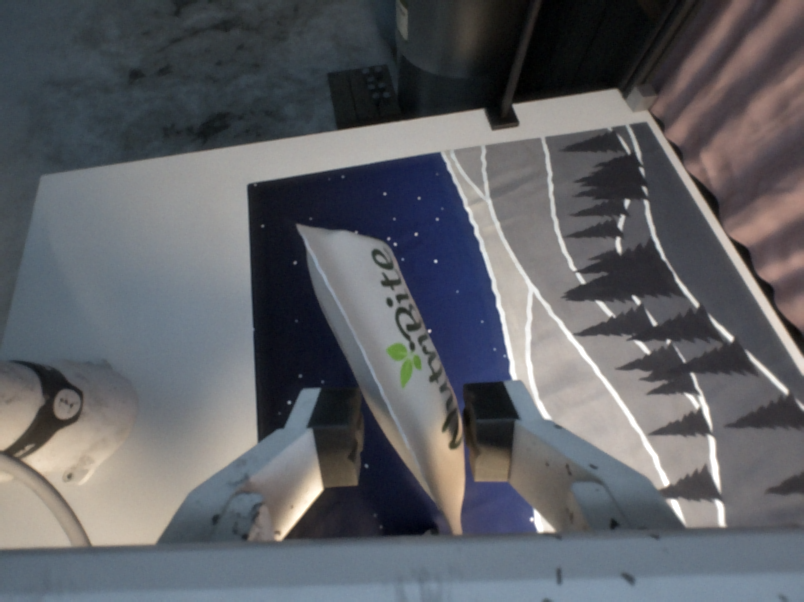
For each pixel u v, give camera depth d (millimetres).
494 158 730
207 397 557
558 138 749
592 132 754
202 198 700
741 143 619
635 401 548
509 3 1279
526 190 699
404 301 89
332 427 76
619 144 741
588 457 64
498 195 695
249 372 571
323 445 78
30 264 648
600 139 747
